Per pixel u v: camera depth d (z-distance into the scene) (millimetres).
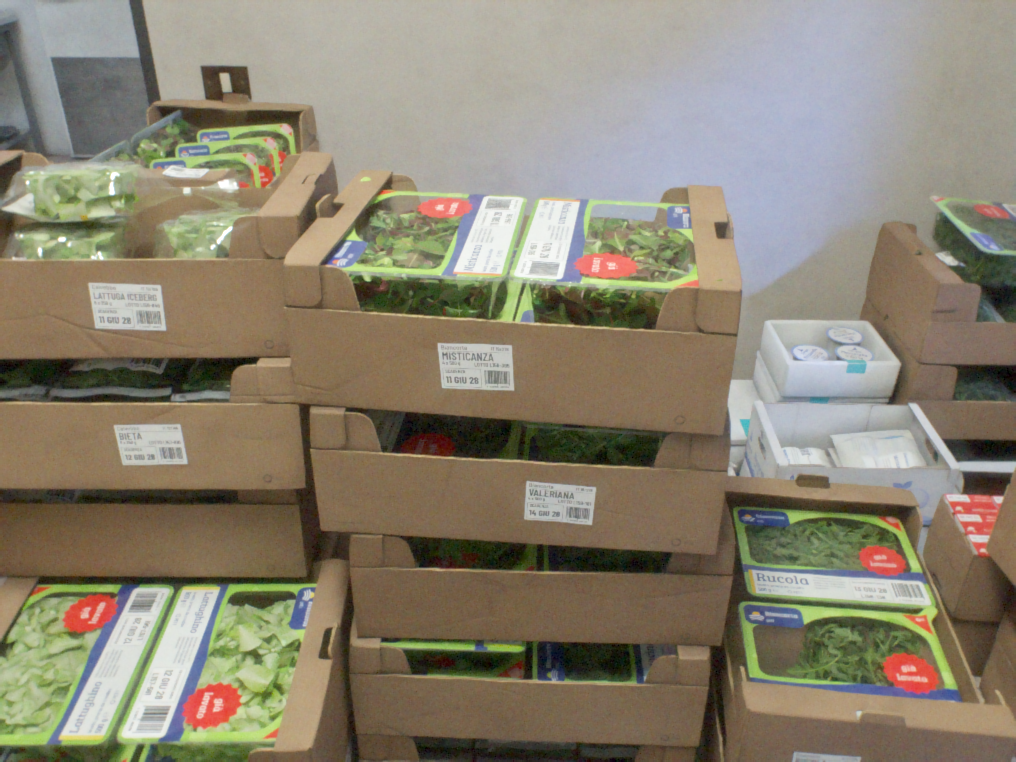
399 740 1592
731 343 1144
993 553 1658
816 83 2244
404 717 1552
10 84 4866
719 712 1801
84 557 1541
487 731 1562
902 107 2271
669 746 1568
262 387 1335
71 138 4921
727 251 1209
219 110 2262
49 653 1476
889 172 2357
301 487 1417
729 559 1378
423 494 1322
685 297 1127
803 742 1372
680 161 2348
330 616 1488
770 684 1393
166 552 1537
